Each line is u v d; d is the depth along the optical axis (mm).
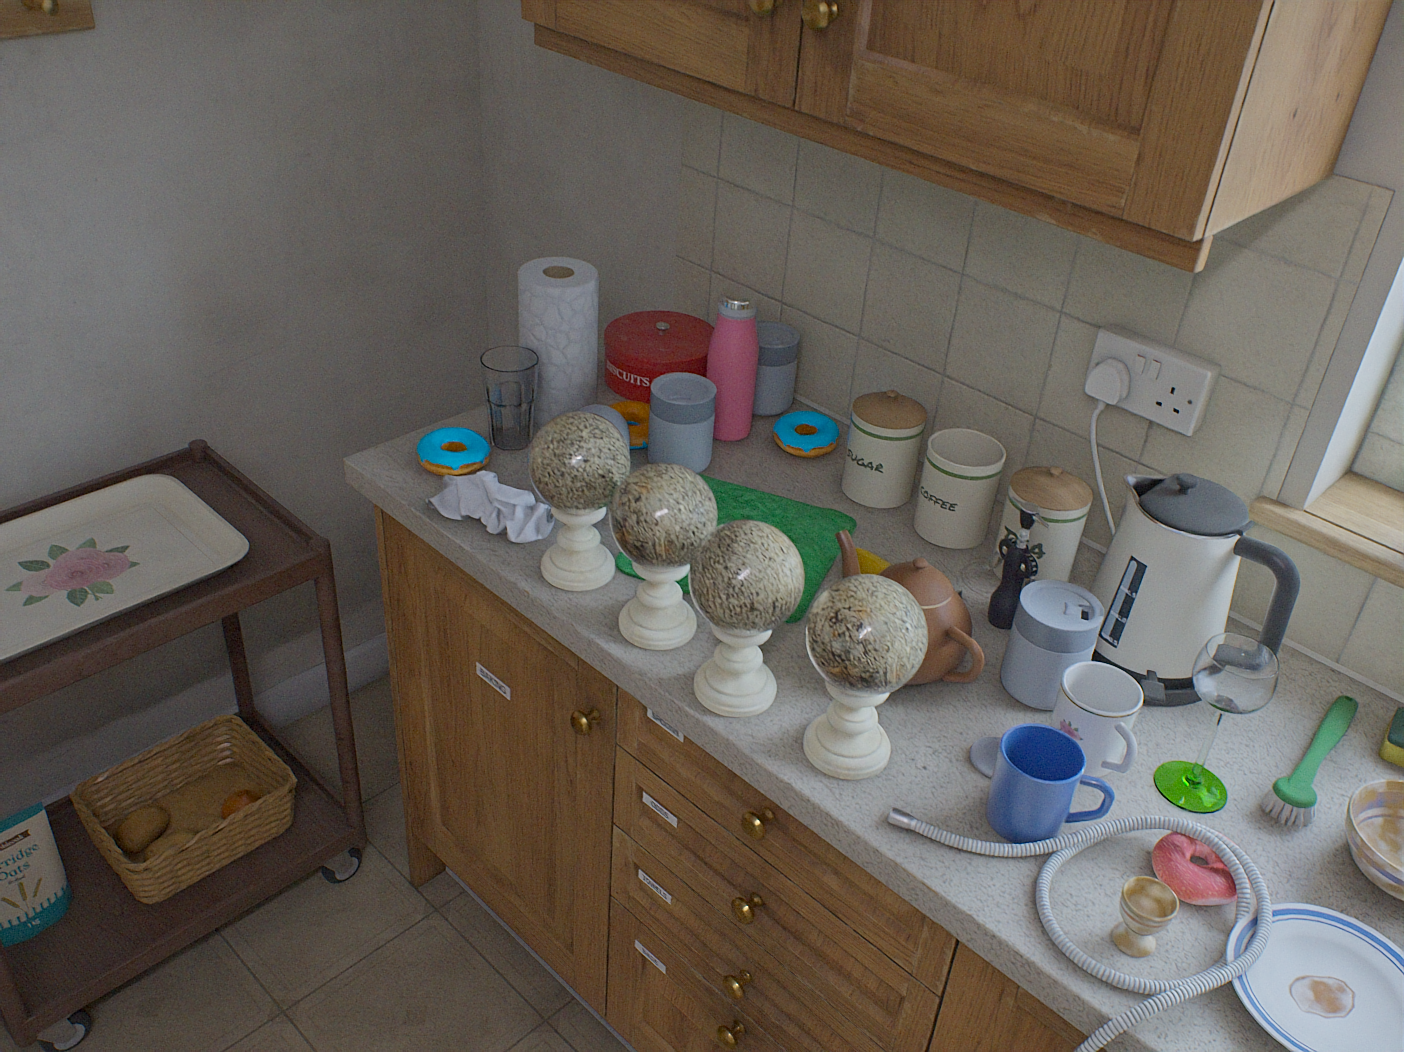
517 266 2381
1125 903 1114
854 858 1253
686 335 1947
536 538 1603
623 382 1918
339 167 2131
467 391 2563
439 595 1778
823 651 1209
